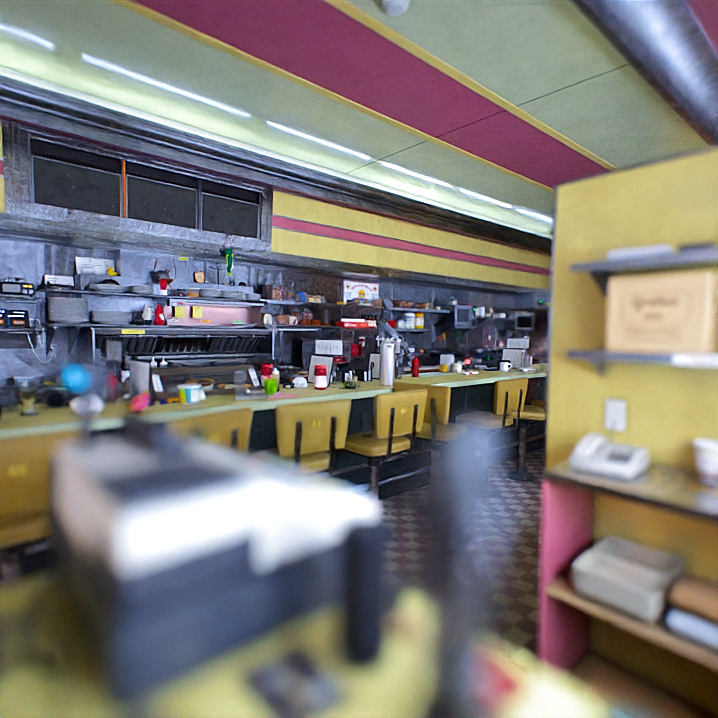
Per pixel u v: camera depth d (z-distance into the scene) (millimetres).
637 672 1761
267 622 656
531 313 8163
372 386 3526
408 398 2898
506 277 7465
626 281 1536
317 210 4914
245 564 638
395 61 2715
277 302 4829
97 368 739
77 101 2902
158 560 560
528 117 3385
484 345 7972
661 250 1508
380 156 4153
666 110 3280
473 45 2556
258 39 2531
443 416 3202
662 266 1606
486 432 462
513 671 597
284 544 679
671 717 1522
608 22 1888
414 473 3801
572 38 2488
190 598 579
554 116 3382
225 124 3539
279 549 674
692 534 1614
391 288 6394
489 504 289
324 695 567
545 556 1595
